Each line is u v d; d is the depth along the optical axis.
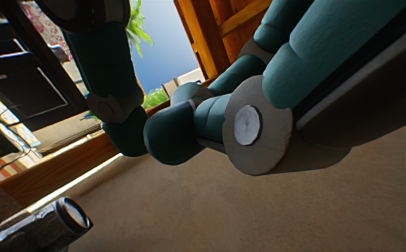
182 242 0.340
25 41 0.183
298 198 0.323
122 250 0.388
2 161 2.403
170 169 0.662
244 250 0.279
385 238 0.226
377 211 0.256
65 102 1.042
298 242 0.258
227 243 0.301
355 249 0.227
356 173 0.323
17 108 0.926
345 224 0.256
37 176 0.709
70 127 4.111
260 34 0.064
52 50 0.212
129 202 0.563
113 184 0.760
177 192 0.504
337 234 0.248
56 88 1.027
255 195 0.373
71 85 0.225
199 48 1.290
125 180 0.745
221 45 1.300
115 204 0.590
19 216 0.395
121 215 0.514
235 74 0.063
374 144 0.369
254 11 1.060
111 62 0.054
